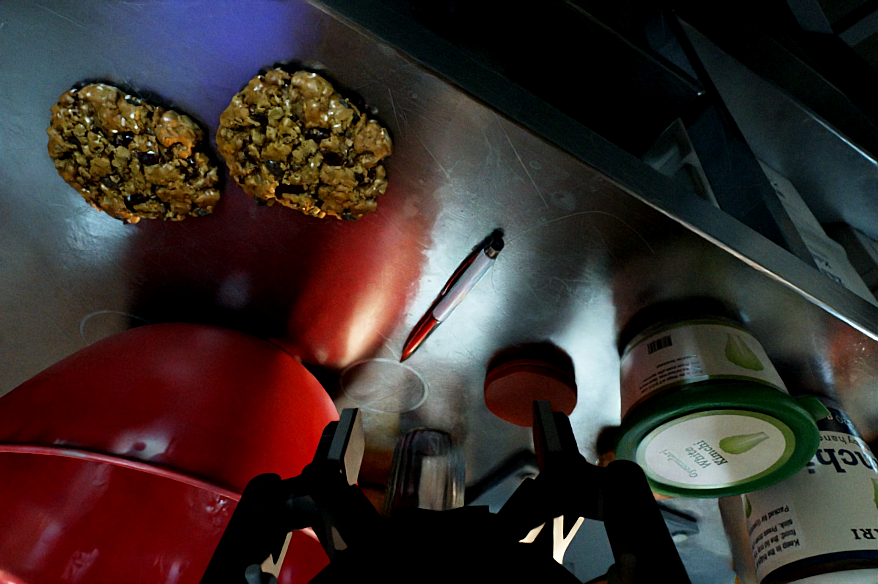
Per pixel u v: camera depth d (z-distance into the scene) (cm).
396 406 48.6
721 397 32.0
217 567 17.2
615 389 44.6
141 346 35.5
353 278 38.7
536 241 35.3
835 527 35.3
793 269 38.0
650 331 39.9
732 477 37.7
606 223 34.0
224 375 34.8
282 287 39.9
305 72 28.6
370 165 31.0
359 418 25.1
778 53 109.9
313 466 21.1
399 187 33.4
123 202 34.1
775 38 108.3
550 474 20.1
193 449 29.5
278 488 20.3
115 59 29.5
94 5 27.7
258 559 18.1
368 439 52.5
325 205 32.9
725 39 109.0
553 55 62.1
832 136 99.4
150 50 29.0
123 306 42.6
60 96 30.3
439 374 45.1
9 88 31.1
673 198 34.7
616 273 36.6
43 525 44.1
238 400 33.6
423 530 18.2
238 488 29.4
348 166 31.2
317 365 45.6
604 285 37.3
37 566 43.5
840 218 110.5
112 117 30.2
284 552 20.6
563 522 20.6
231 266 38.9
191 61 29.2
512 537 16.7
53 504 44.7
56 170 34.6
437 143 31.3
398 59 28.3
